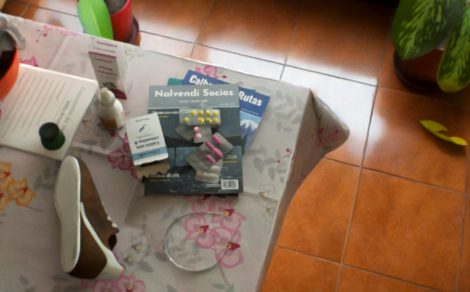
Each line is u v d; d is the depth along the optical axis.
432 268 1.881
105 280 1.082
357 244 1.919
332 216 1.968
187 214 1.148
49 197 1.165
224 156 1.204
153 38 2.349
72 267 0.983
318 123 1.384
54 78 1.311
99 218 1.068
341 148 2.102
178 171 1.185
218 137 1.217
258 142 1.235
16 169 1.196
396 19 1.591
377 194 2.011
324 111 1.388
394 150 2.100
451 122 2.164
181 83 1.301
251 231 1.134
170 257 1.106
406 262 1.890
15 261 1.098
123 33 2.245
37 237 1.122
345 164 2.072
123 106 1.277
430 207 1.989
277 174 1.197
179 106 1.265
